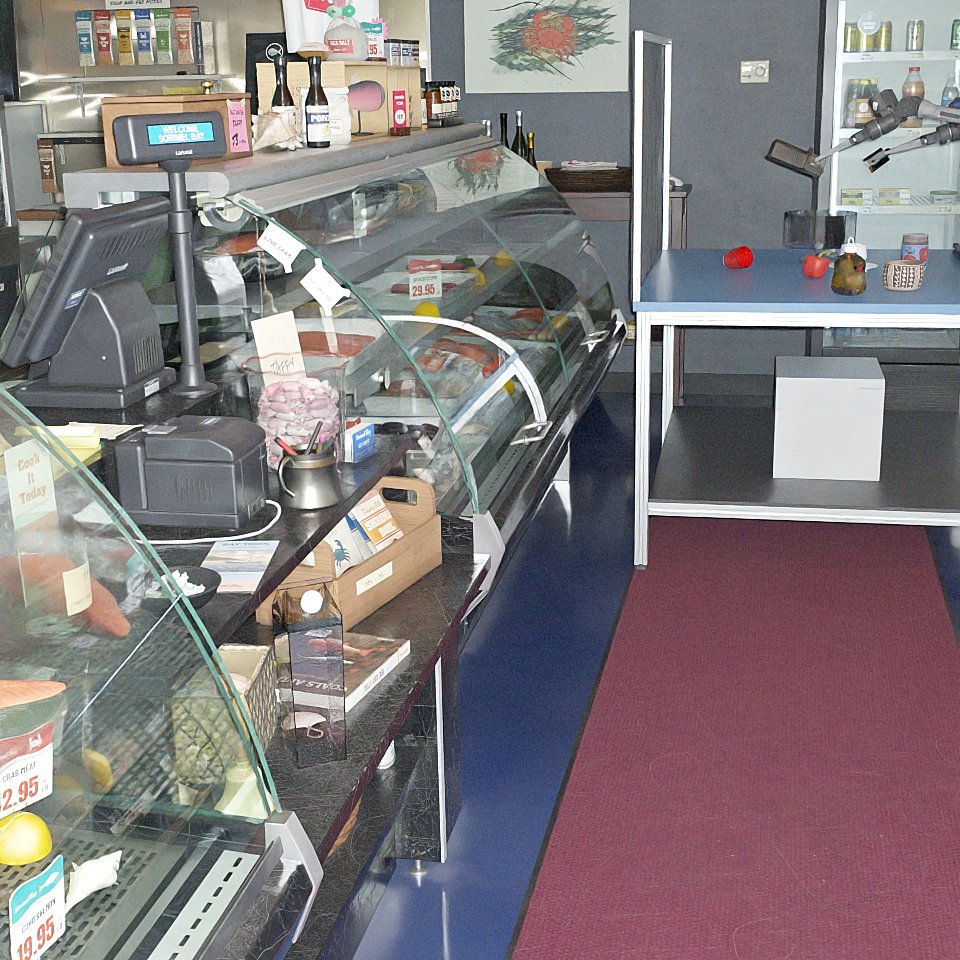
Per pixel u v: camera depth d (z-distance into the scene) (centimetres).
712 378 663.7
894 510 412.0
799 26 614.1
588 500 505.2
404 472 271.8
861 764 308.5
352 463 252.4
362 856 226.5
